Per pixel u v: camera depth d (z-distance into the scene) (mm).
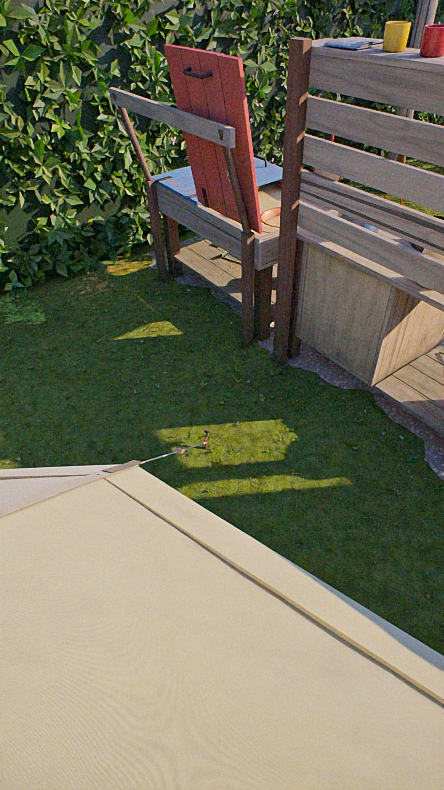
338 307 1822
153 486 1098
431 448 1812
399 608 1381
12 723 425
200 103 1739
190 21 2524
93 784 405
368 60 1262
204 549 890
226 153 1661
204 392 2077
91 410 2016
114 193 2765
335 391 2057
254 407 2001
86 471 1094
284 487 1701
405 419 1925
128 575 711
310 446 1836
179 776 440
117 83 2478
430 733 630
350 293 1738
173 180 2399
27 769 396
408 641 864
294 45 1388
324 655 713
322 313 1912
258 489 1698
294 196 1665
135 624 610
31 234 2642
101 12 2208
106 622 592
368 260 1632
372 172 1399
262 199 2397
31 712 442
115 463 1803
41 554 669
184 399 2049
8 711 433
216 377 2148
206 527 995
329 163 1512
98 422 1963
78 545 729
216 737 496
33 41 2163
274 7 2770
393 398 1795
